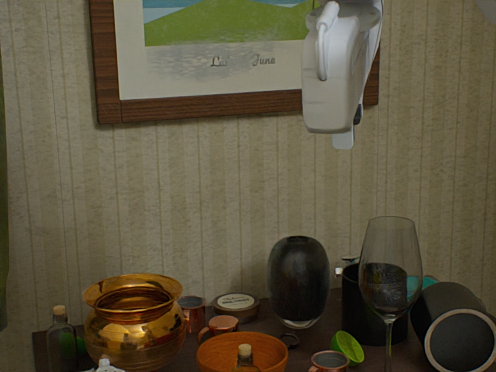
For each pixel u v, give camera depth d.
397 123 1.365
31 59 1.160
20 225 1.210
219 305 1.269
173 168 1.262
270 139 1.301
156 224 1.275
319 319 1.271
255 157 1.300
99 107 1.183
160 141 1.246
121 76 1.193
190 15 1.203
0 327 1.079
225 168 1.289
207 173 1.281
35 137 1.187
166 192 1.268
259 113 1.285
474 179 1.437
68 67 1.178
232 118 1.273
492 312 1.516
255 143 1.295
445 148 1.405
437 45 1.354
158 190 1.263
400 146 1.377
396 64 1.339
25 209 1.207
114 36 1.167
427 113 1.378
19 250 1.218
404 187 1.398
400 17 1.321
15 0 1.136
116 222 1.254
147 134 1.237
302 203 1.345
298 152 1.321
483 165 1.436
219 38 1.225
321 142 1.330
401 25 1.325
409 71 1.349
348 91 0.610
